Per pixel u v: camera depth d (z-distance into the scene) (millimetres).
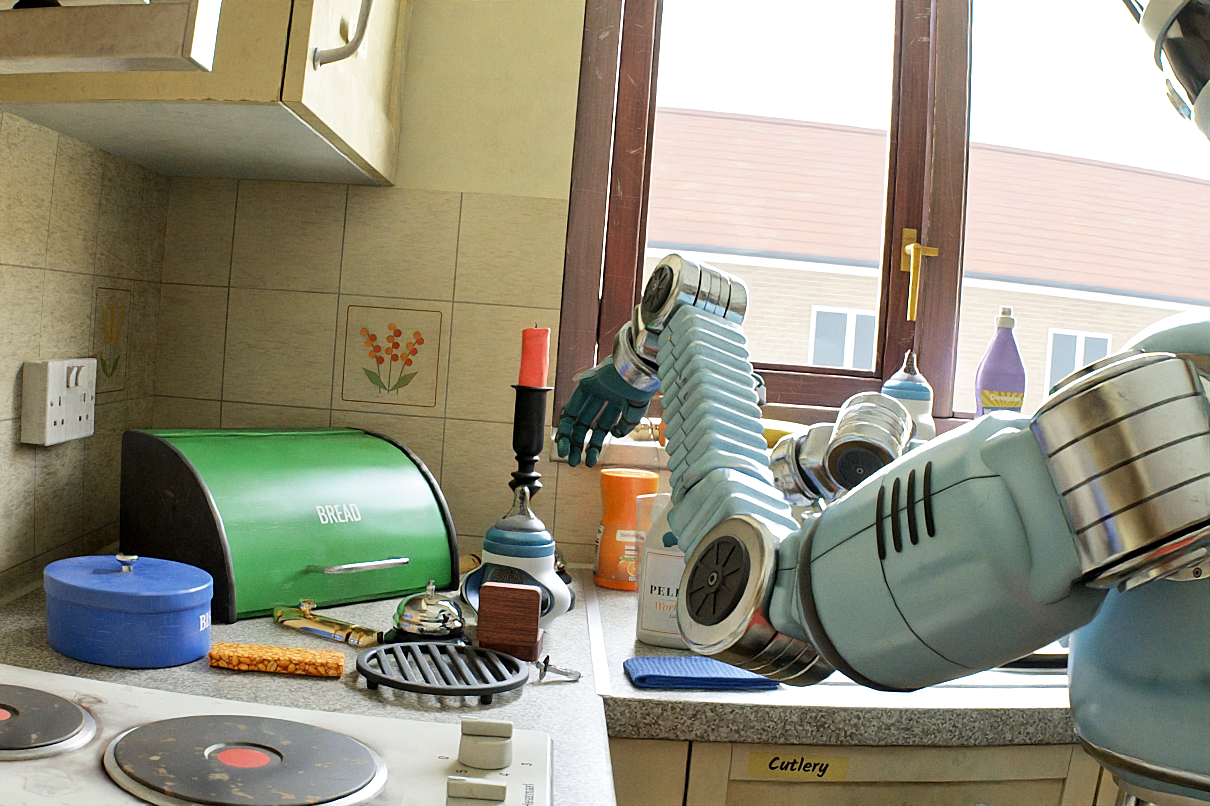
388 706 976
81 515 1360
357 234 1627
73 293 1290
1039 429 566
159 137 1225
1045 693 1133
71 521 1326
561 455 1155
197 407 1629
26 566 1191
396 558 1353
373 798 755
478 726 845
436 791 782
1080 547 549
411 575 1393
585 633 1292
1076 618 589
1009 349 1725
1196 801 619
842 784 1101
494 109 1634
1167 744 618
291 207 1621
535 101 1636
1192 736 605
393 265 1631
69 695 866
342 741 837
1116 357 562
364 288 1631
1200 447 527
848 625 643
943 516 595
